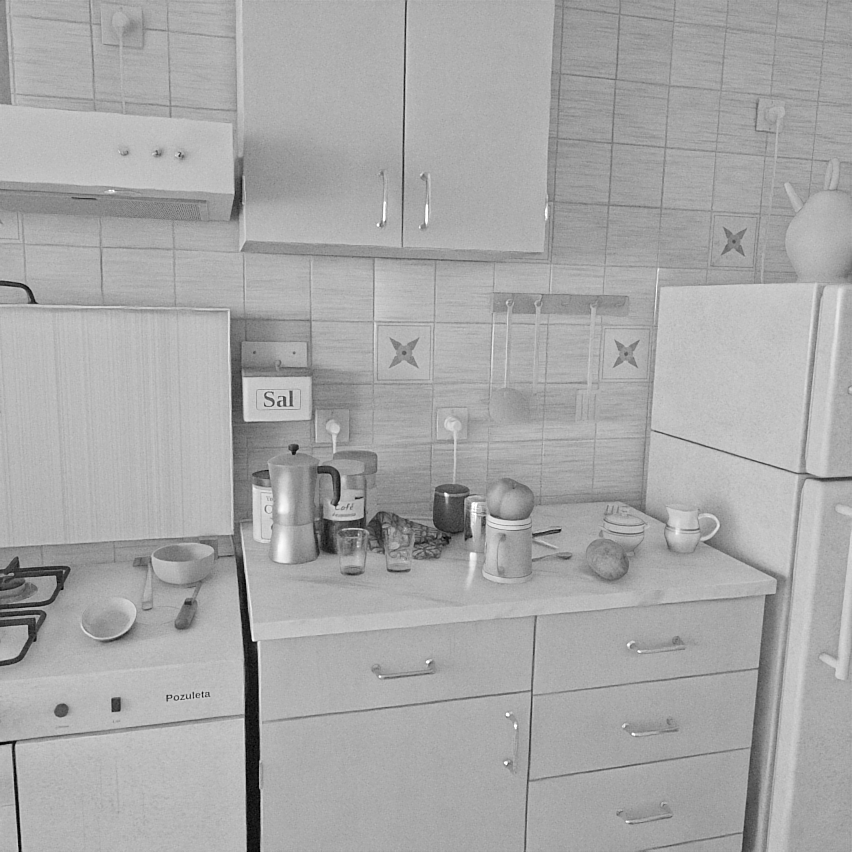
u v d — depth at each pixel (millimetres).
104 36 1584
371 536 1622
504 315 1912
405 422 1889
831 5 2014
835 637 1510
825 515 1457
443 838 1399
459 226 1522
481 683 1370
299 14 1385
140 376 1662
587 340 1981
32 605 1436
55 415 1630
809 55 2020
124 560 1765
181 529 1735
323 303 1792
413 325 1856
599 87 1885
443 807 1389
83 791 1227
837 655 1461
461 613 1324
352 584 1413
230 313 1741
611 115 1904
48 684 1193
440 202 1504
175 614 1439
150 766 1249
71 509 1668
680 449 1882
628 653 1441
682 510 1677
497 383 1937
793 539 1526
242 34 1366
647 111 1927
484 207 1529
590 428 2023
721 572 1521
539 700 1407
